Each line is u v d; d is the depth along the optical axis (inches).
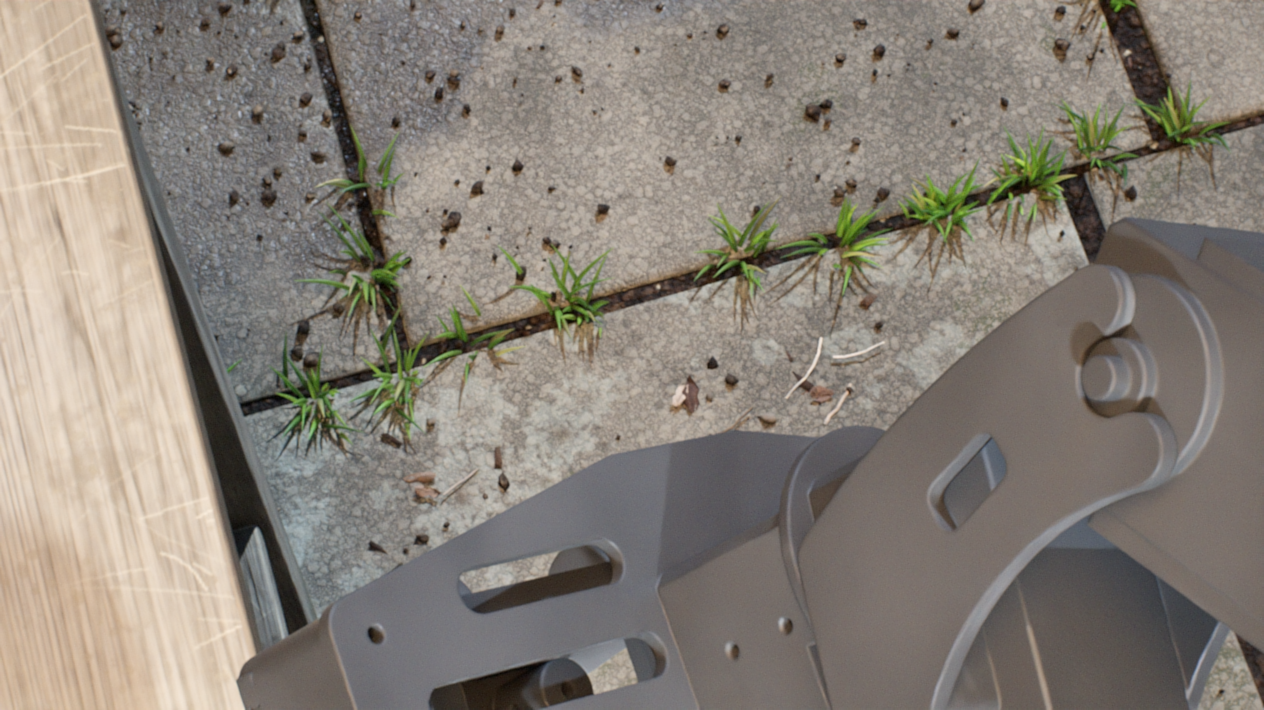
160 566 26.53
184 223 63.03
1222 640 16.51
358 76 64.30
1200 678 16.56
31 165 28.15
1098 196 62.67
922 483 15.37
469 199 63.06
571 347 61.60
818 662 16.82
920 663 15.32
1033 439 14.80
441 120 63.82
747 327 61.66
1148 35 64.22
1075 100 63.53
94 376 27.27
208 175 63.47
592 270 62.33
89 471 26.91
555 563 19.96
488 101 63.96
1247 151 62.92
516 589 17.75
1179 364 14.27
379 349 61.36
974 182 62.85
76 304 27.57
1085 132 62.79
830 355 61.36
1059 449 14.66
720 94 63.85
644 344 61.58
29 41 28.68
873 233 62.66
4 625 26.36
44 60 28.59
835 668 15.79
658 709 17.31
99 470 26.91
